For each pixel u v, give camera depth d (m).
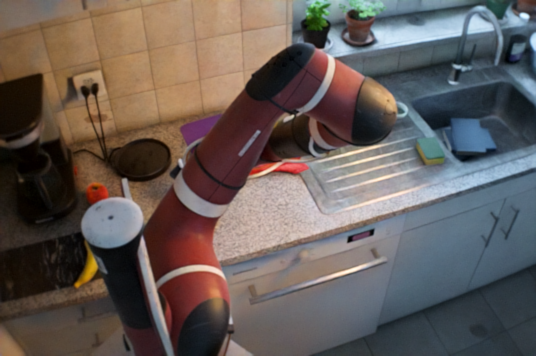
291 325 1.865
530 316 2.331
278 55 0.864
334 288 1.799
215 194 0.933
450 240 1.905
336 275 1.639
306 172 1.679
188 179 0.936
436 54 2.100
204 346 0.858
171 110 1.822
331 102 0.867
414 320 2.327
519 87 2.047
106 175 1.651
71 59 1.556
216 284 0.905
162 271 0.908
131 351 0.876
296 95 0.850
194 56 1.718
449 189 1.643
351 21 1.898
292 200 1.597
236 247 1.467
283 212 1.563
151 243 0.960
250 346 1.864
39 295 1.322
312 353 2.082
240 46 1.757
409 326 2.305
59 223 1.503
